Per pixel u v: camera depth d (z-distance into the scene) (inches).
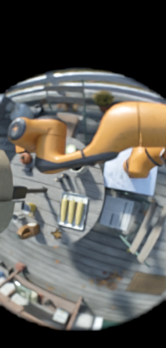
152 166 18.98
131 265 61.43
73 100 36.10
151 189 33.82
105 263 65.26
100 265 66.16
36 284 80.76
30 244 77.70
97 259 66.33
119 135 8.76
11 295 70.63
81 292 71.05
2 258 88.36
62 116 44.93
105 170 37.03
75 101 36.27
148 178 33.81
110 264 64.83
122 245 62.14
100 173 34.75
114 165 36.20
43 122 11.62
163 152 14.17
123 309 64.18
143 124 7.40
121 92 50.28
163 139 7.56
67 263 71.51
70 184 37.31
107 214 44.93
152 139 7.97
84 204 36.54
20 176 42.03
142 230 33.90
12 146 76.09
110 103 51.44
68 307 64.33
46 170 13.28
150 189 33.90
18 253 81.86
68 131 44.68
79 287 71.07
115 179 36.47
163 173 53.87
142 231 33.76
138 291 60.48
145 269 59.34
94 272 67.43
